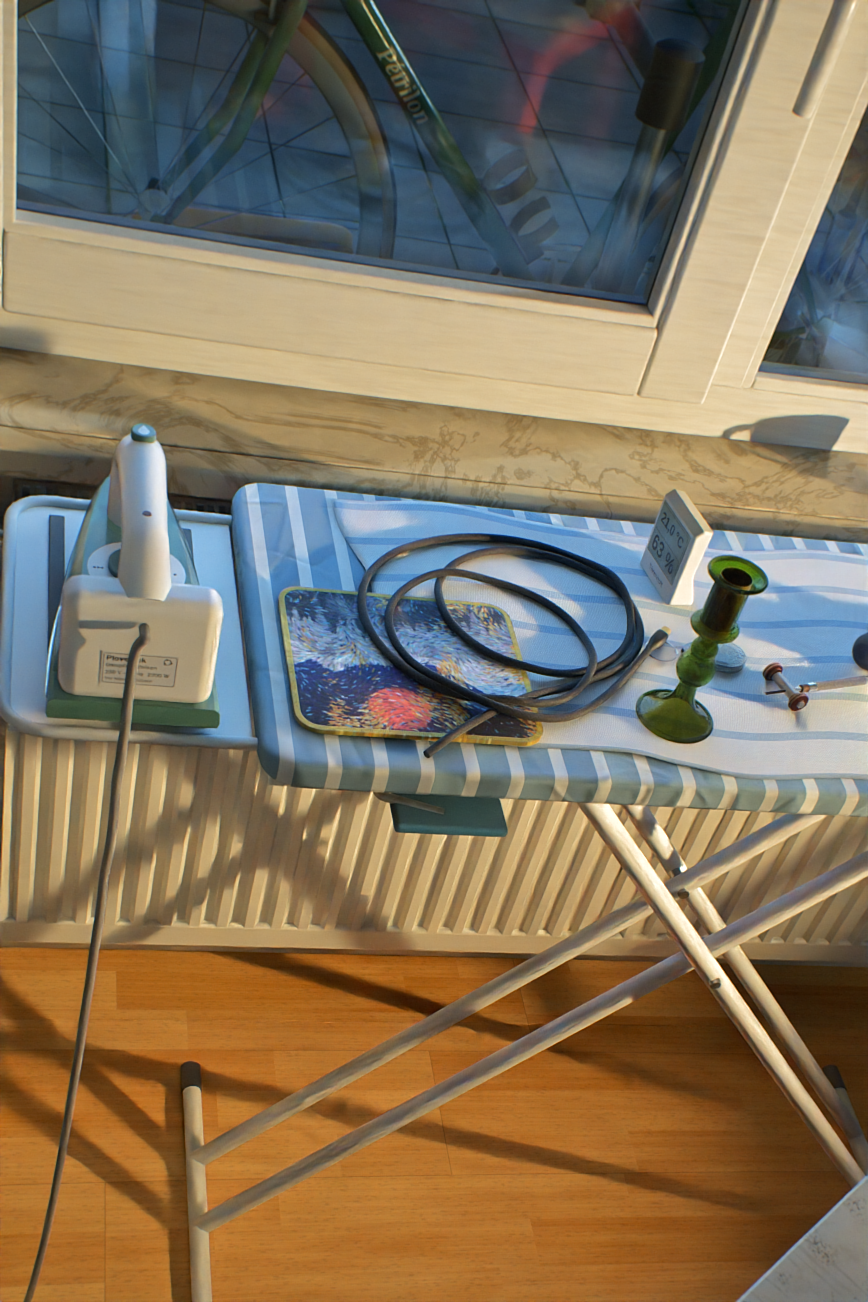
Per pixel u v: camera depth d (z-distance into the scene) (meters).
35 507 1.266
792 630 1.351
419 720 1.149
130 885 1.841
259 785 1.752
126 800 1.726
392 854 1.872
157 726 1.117
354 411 1.503
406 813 1.183
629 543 1.391
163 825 1.776
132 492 1.051
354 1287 1.801
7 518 1.239
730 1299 1.902
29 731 1.082
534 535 1.367
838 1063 2.212
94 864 1.802
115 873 1.810
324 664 1.170
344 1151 1.709
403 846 1.851
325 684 1.154
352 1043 2.044
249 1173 1.874
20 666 1.129
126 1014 1.997
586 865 1.929
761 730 1.241
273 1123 1.806
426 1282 1.825
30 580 1.200
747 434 1.633
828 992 2.306
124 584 1.023
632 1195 1.975
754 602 1.369
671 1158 2.029
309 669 1.162
